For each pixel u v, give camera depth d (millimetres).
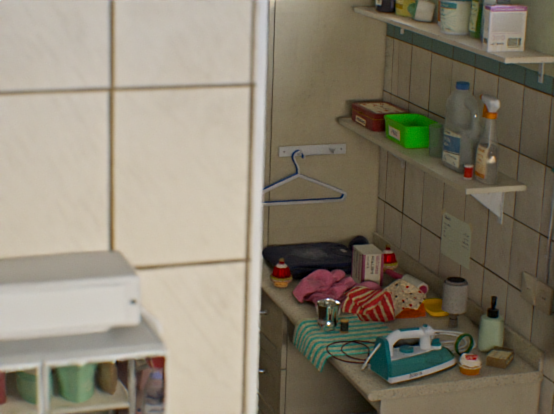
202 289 1491
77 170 1405
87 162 1406
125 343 1356
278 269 4440
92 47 1375
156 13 1388
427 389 3696
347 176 4833
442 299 4120
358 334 4040
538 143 3771
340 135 4779
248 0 1417
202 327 1504
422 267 4527
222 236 1482
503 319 3925
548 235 3748
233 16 1417
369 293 4243
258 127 1458
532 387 3822
